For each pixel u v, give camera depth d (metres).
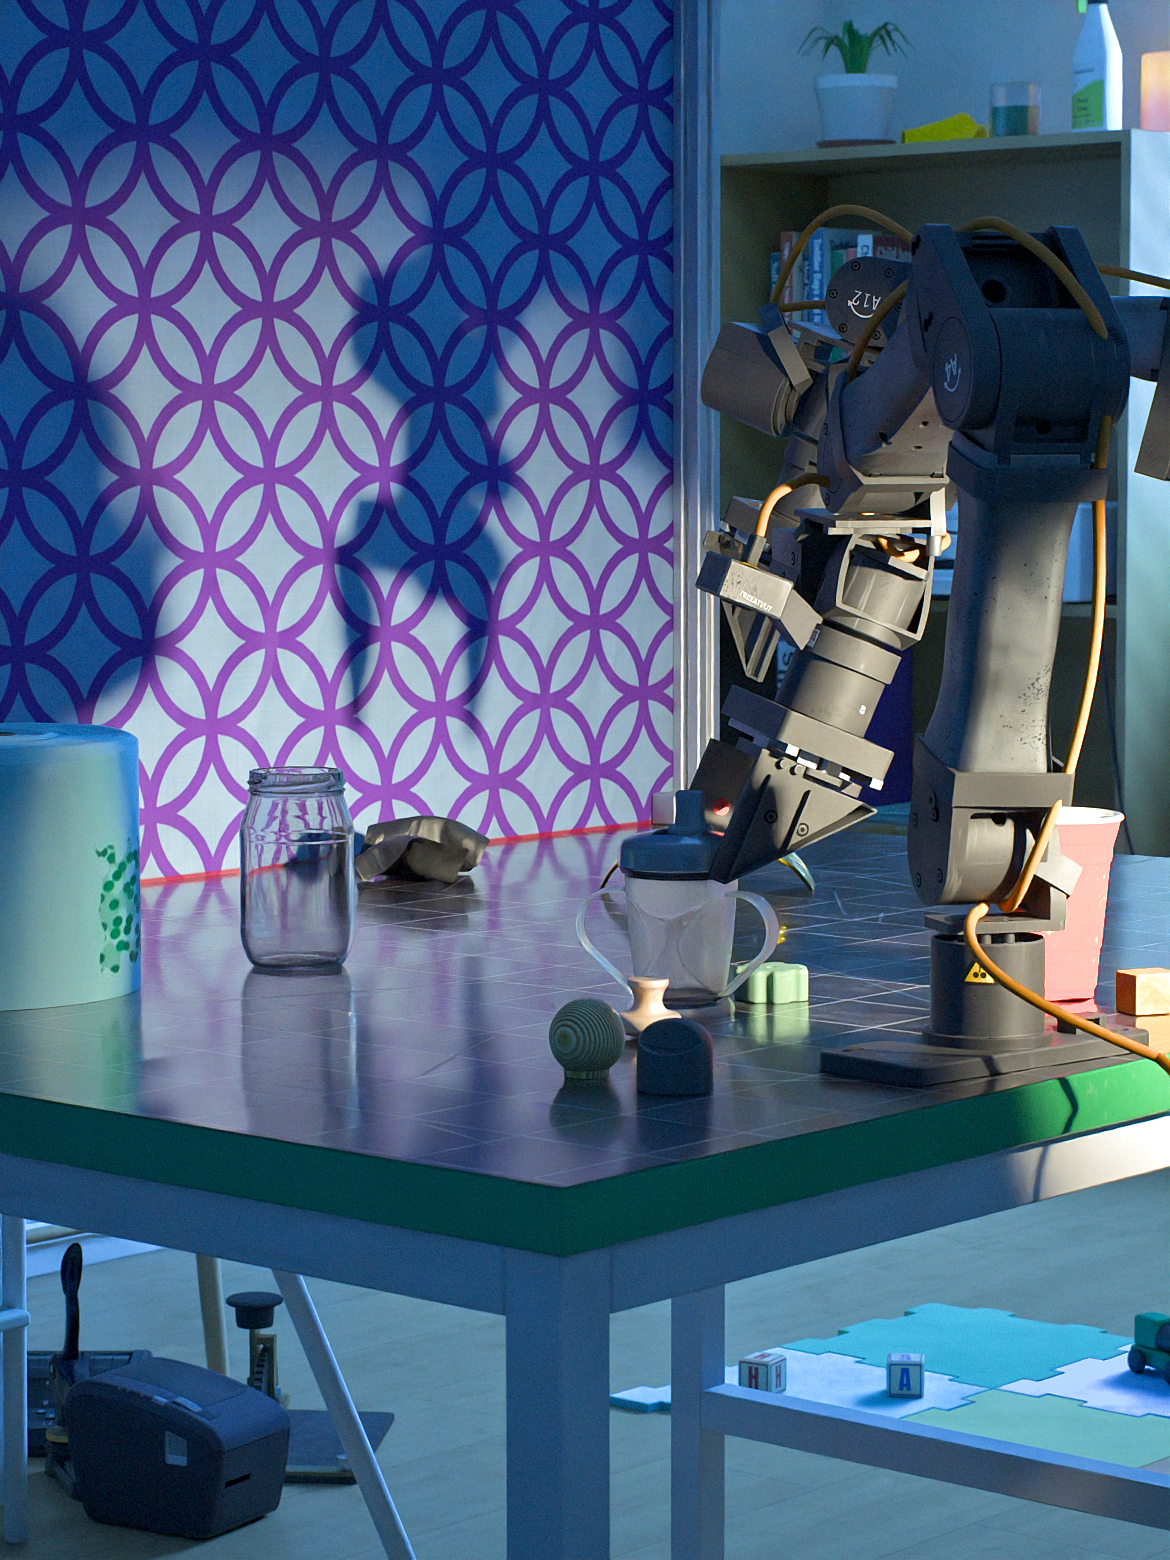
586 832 3.249
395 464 3.057
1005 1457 3.132
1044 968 2.042
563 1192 1.705
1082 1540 3.643
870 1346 4.385
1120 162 5.954
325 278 2.986
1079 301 1.950
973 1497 3.792
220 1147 1.850
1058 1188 2.019
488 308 3.128
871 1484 3.840
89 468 2.815
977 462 1.961
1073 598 5.701
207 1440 3.627
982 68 6.151
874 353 2.563
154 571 2.869
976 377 1.930
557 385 3.197
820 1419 3.258
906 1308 4.619
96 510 2.822
